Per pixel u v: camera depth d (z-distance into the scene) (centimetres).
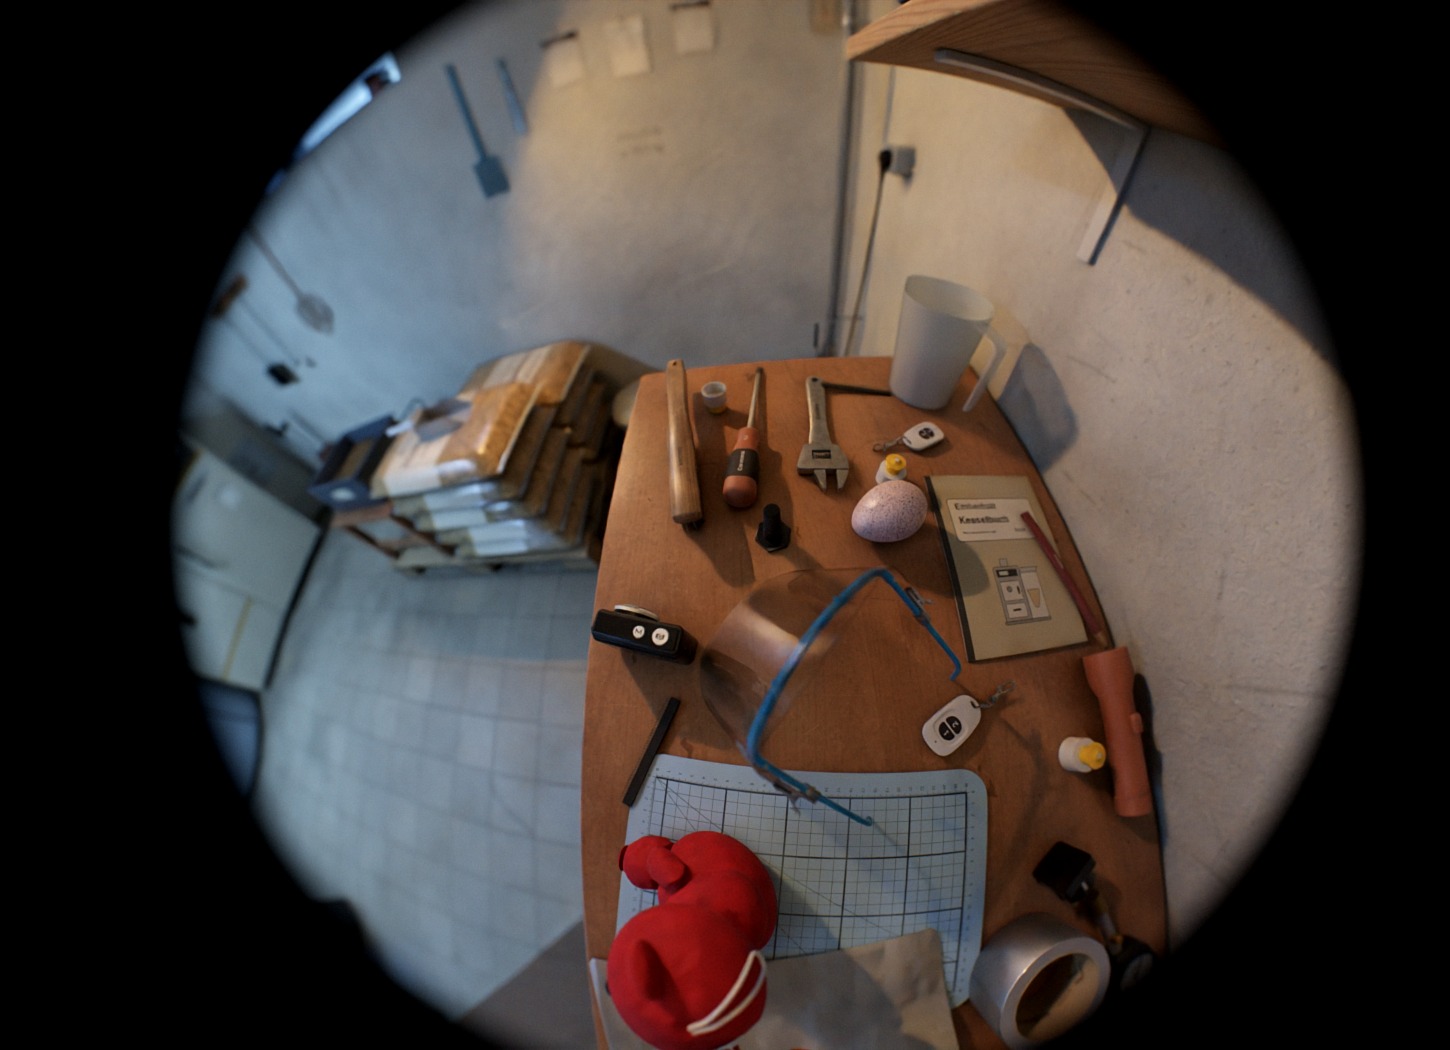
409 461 72.8
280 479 124.4
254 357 72.5
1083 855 14.9
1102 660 22.7
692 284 110.4
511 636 112.6
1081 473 31.7
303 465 142.6
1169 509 20.9
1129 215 17.5
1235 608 14.4
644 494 38.7
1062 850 16.8
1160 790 17.8
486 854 70.7
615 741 25.4
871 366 49.3
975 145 33.0
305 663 99.4
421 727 91.7
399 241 69.6
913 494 30.1
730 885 14.5
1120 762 18.7
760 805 22.4
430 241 74.3
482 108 47.3
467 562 114.2
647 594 32.4
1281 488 10.8
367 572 128.8
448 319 100.9
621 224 88.2
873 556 33.4
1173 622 20.2
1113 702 21.0
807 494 37.6
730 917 12.7
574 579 124.6
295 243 49.9
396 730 89.7
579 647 110.7
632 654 29.4
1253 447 12.7
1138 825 16.7
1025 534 33.2
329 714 88.1
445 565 115.8
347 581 126.0
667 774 23.8
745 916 12.9
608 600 32.2
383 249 69.2
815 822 21.5
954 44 10.4
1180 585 19.7
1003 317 40.4
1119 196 17.3
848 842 20.5
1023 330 37.1
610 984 7.5
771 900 15.9
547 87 48.5
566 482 109.4
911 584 31.7
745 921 12.7
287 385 89.8
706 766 24.1
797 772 23.7
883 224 72.1
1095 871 15.7
